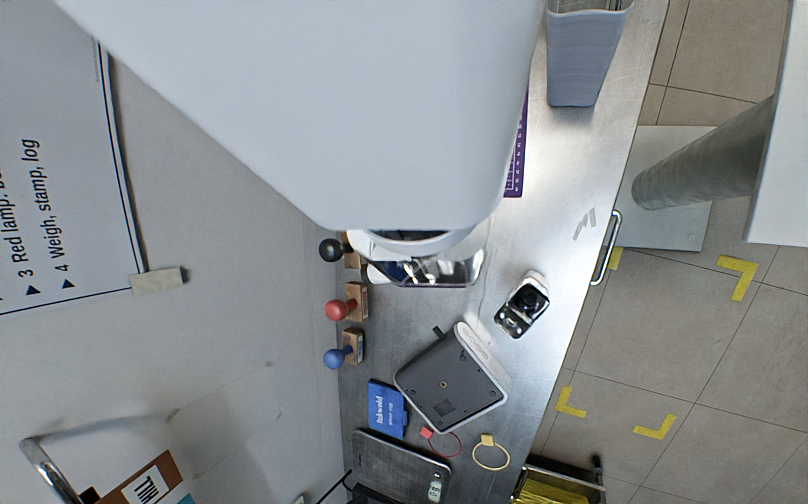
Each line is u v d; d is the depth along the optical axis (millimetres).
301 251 368
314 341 442
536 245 337
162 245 210
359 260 394
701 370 1126
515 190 319
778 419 1082
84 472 181
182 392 255
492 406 386
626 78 250
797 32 192
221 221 254
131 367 206
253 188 276
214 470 307
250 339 324
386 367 475
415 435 512
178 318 237
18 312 133
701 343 1091
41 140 123
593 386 1305
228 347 297
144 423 224
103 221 166
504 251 351
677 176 615
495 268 362
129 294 195
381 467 552
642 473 1386
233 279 284
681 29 763
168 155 194
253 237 293
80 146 142
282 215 322
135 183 179
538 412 417
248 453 356
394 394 472
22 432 142
